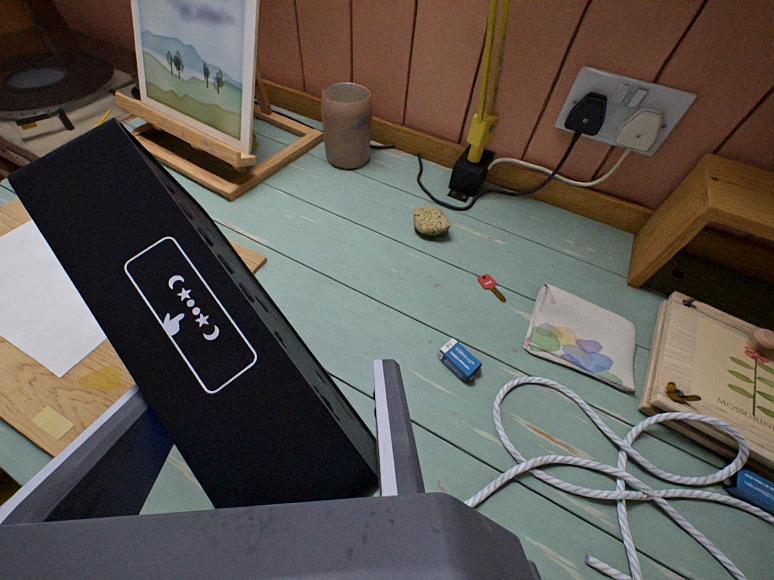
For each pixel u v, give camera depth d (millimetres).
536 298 500
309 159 673
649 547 327
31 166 115
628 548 318
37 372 382
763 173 449
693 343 425
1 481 896
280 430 98
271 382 102
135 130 664
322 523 52
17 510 67
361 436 140
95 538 51
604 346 447
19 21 886
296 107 765
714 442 375
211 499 93
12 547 50
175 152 660
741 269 553
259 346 104
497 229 584
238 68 514
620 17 442
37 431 347
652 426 397
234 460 96
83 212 112
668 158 520
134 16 575
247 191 604
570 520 336
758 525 344
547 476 352
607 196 581
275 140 707
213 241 146
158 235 111
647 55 454
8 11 862
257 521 53
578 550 322
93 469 79
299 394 101
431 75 603
